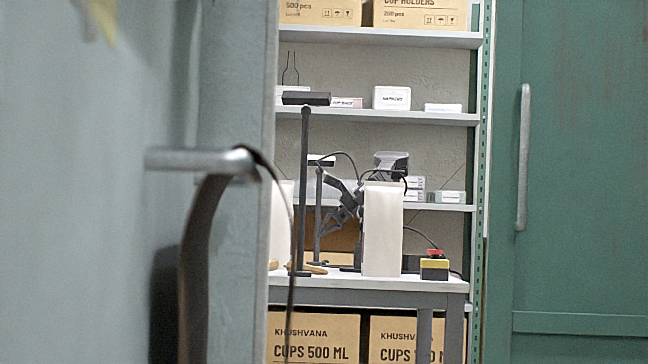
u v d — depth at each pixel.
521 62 2.845
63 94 0.647
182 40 1.340
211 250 1.639
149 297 1.110
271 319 6.527
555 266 2.839
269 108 1.642
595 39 2.850
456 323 3.728
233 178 1.582
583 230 2.841
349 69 6.991
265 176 1.640
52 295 0.639
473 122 6.702
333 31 6.541
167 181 1.235
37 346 0.605
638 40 2.852
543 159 2.842
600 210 2.843
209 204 1.337
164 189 1.207
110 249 0.847
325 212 6.974
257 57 1.645
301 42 6.988
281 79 6.982
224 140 1.642
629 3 2.853
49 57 0.606
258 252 1.638
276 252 4.150
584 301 2.839
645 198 2.846
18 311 0.558
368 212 3.894
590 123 2.846
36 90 0.578
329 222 6.919
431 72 7.001
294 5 6.602
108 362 0.860
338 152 4.184
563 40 2.848
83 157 0.719
